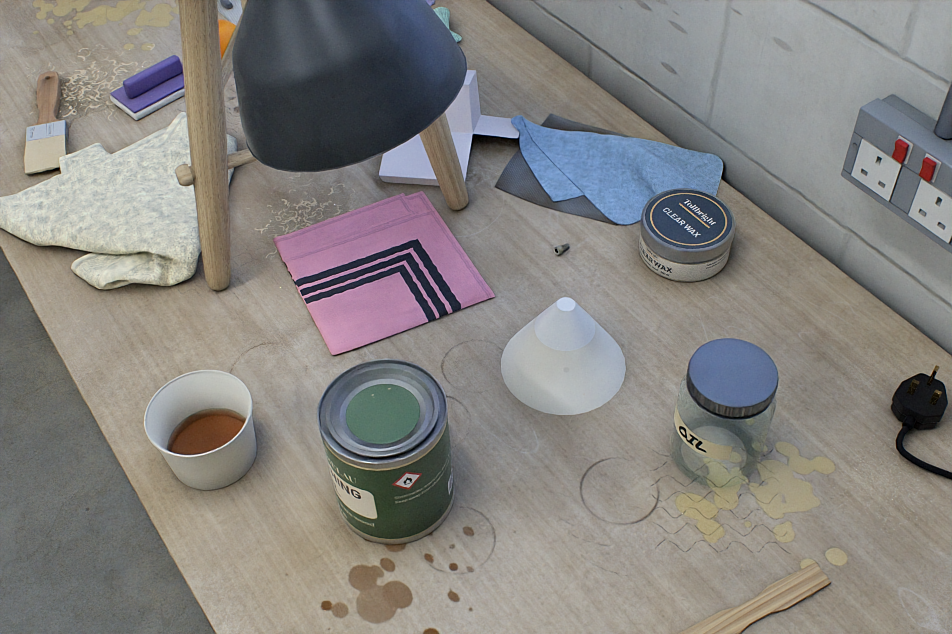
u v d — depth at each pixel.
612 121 1.340
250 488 0.989
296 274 1.166
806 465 0.990
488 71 1.418
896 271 1.115
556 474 0.991
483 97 1.380
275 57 0.740
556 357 1.019
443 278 1.157
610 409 1.040
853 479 0.978
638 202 1.234
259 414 1.046
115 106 1.390
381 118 0.752
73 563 1.901
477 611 0.901
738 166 1.258
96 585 1.871
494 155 1.301
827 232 1.179
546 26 1.470
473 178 1.274
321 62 0.731
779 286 1.144
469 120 1.282
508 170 1.280
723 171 1.286
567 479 0.987
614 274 1.162
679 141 1.334
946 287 1.065
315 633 0.891
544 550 0.938
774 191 1.223
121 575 1.883
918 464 0.978
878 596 0.899
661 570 0.922
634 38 1.314
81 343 1.114
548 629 0.888
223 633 0.893
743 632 0.882
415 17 0.761
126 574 1.884
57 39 1.501
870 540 0.936
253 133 0.788
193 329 1.124
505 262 1.178
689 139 1.314
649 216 1.150
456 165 1.186
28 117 1.380
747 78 1.174
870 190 1.030
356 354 1.095
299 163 0.773
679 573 0.920
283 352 1.099
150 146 1.314
